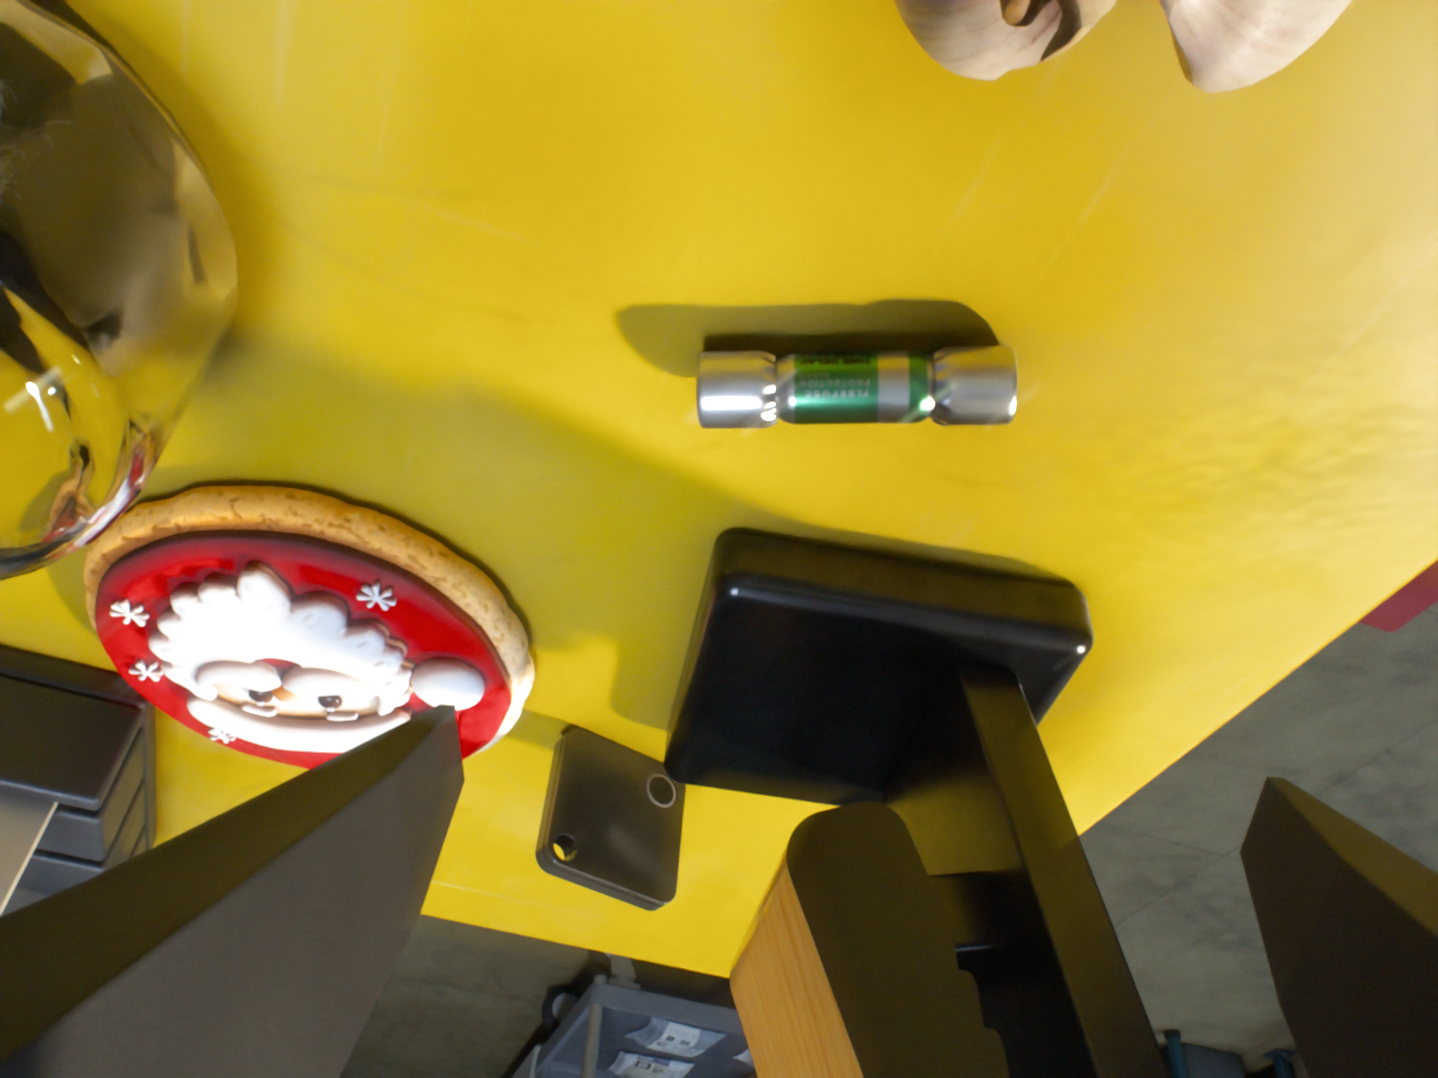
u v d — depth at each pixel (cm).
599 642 25.9
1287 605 23.5
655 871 27.5
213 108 16.8
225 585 22.8
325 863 8.7
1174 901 193.0
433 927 219.8
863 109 16.2
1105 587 23.5
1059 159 16.6
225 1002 7.7
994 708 22.3
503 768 30.3
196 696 25.7
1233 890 188.8
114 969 6.7
